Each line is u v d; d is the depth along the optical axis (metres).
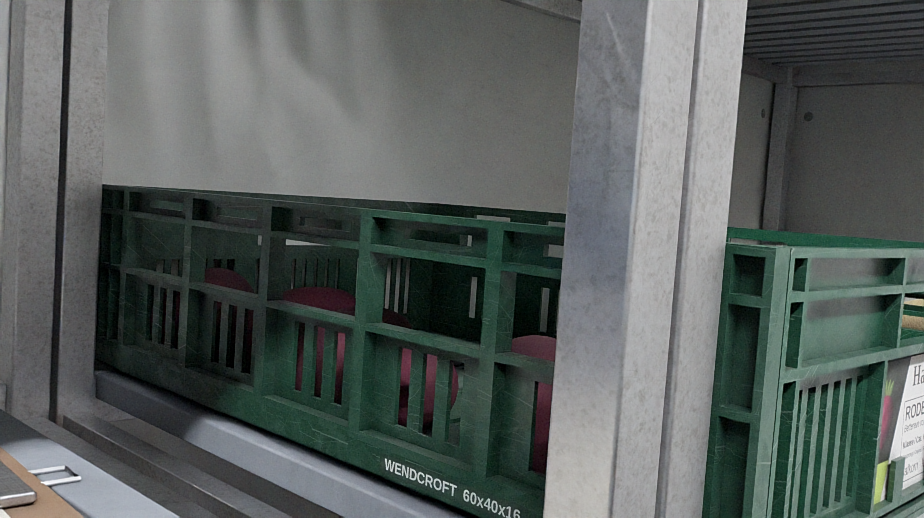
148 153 0.806
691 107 0.328
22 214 0.700
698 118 0.327
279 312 0.600
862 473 0.455
